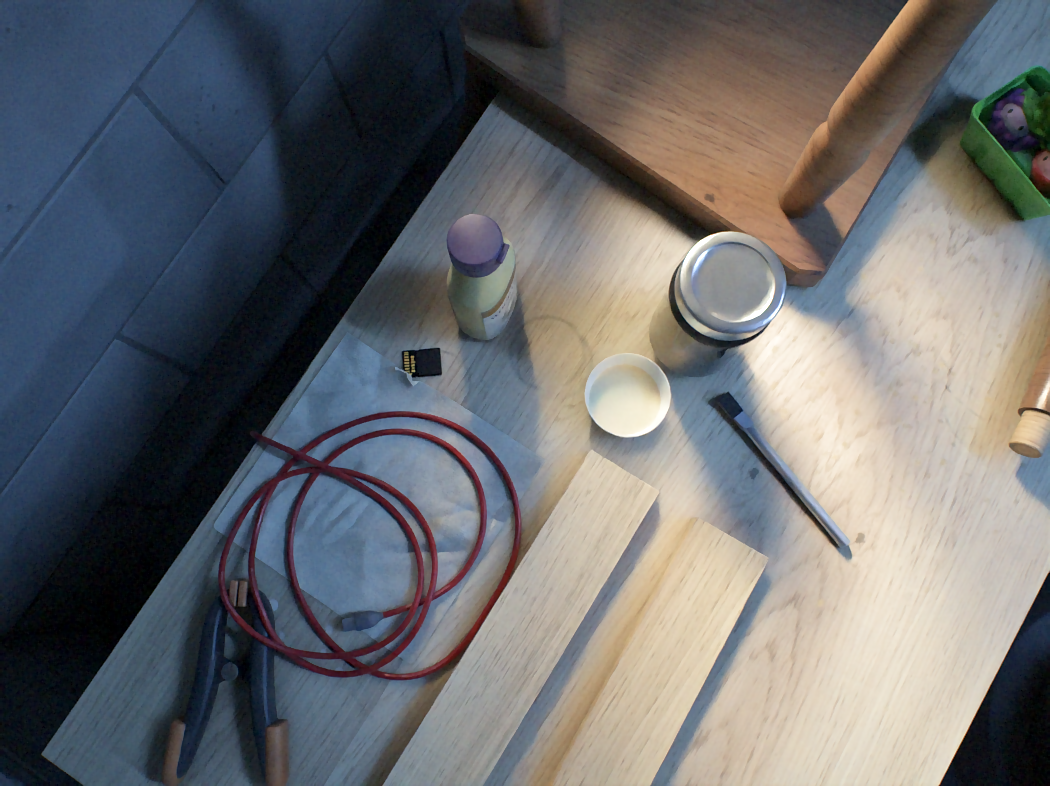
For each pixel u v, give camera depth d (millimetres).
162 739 610
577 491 621
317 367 658
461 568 629
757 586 626
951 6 389
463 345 661
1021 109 631
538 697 613
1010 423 646
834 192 596
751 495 638
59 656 1040
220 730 611
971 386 651
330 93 977
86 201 714
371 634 621
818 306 664
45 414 829
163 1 667
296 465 644
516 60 667
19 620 1015
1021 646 811
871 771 602
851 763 603
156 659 620
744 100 659
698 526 615
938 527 632
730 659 617
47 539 963
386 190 1287
